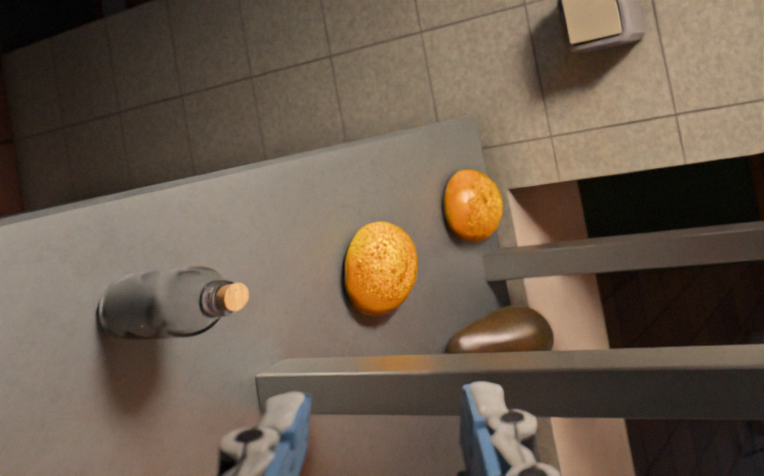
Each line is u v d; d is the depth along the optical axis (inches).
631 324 122.48
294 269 22.41
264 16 39.20
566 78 31.57
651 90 29.92
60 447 16.18
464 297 29.05
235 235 20.92
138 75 43.81
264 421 8.53
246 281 20.93
